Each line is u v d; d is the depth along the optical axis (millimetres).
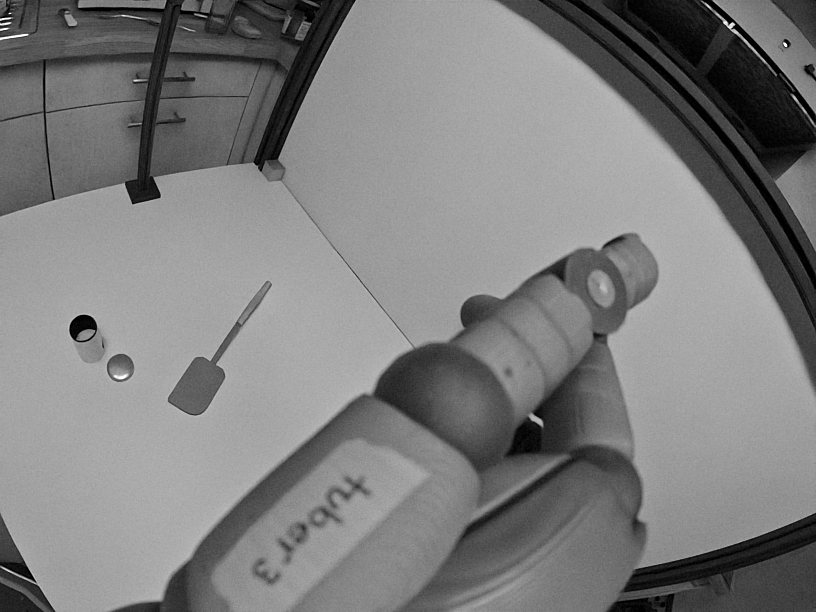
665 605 1200
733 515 397
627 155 374
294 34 895
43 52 331
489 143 478
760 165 249
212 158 999
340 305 664
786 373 310
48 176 566
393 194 609
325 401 535
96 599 205
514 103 434
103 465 300
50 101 440
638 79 326
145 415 367
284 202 738
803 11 262
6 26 269
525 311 52
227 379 464
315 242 722
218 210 621
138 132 708
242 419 445
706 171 319
